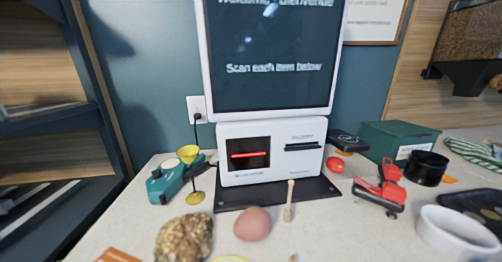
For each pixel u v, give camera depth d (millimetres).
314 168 441
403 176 465
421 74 670
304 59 352
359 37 597
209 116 370
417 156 420
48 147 542
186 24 509
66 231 387
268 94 367
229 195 395
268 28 321
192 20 507
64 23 412
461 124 806
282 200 375
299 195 389
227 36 315
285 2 310
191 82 570
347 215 345
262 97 367
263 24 317
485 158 491
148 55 522
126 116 577
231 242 296
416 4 580
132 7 475
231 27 311
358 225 322
